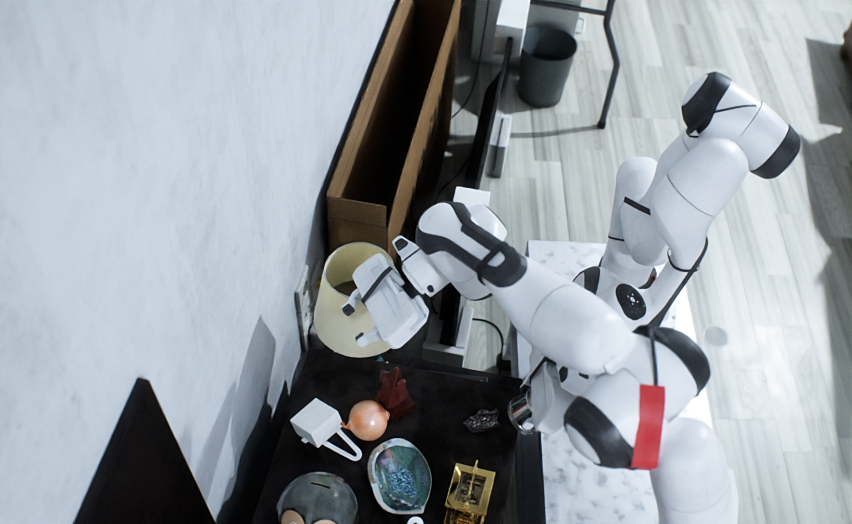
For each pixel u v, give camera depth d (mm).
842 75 3491
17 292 795
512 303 1218
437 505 1596
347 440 1654
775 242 2883
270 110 1500
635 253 1653
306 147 1799
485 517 1584
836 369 2566
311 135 1822
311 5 1628
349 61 2049
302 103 1702
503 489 1620
